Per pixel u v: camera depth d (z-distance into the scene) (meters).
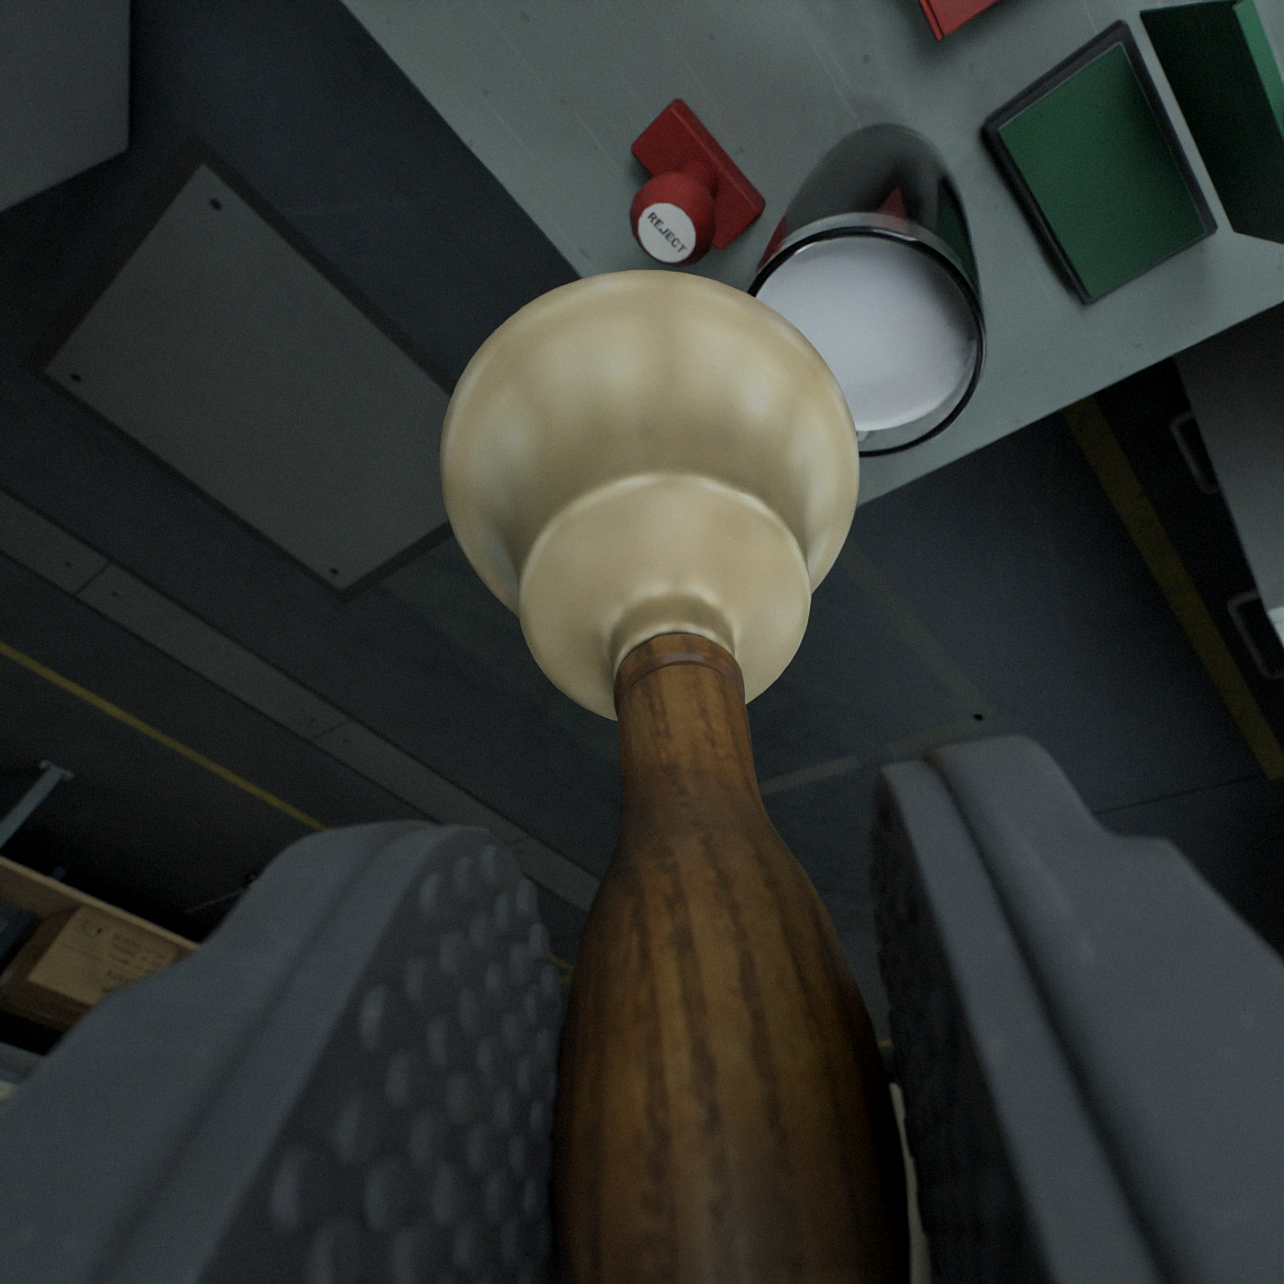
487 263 1.251
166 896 3.148
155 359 1.446
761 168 0.353
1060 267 0.366
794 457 0.152
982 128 0.333
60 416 1.566
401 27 0.334
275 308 1.347
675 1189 0.052
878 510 1.476
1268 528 0.633
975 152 0.339
